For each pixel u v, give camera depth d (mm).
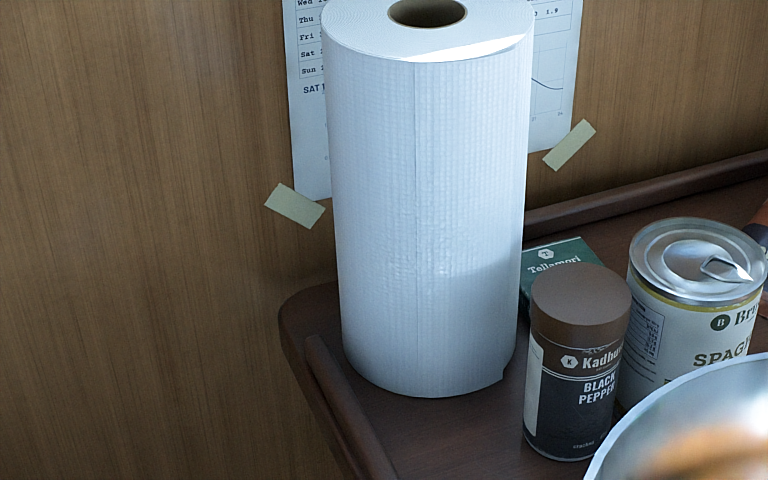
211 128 654
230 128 659
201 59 625
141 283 699
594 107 758
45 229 650
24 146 613
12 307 672
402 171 540
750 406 496
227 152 668
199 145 657
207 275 716
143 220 673
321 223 726
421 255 569
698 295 536
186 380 761
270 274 735
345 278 619
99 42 595
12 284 663
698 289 540
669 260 560
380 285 593
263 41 633
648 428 470
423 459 595
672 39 749
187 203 678
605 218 772
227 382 777
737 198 791
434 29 527
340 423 609
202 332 742
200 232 694
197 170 667
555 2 693
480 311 599
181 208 678
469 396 634
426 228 558
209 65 629
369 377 645
